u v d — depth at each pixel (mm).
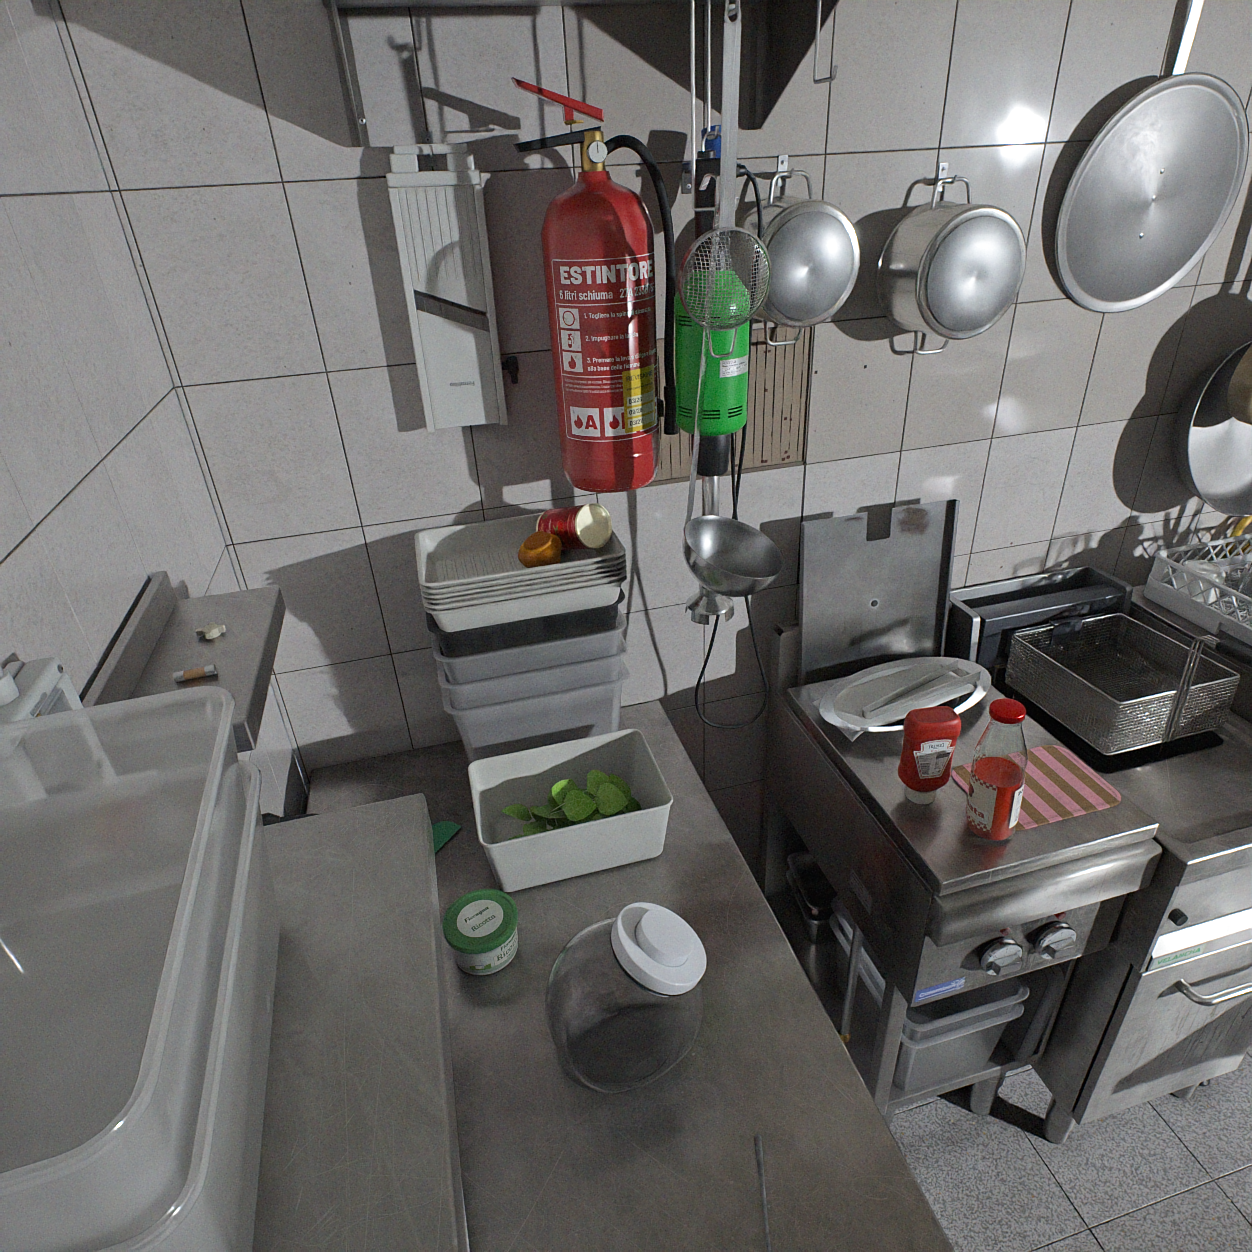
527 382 1303
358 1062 367
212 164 1061
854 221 1322
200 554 1154
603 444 1203
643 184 1211
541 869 1227
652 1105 953
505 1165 903
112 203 1044
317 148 1083
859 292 1382
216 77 1020
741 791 1879
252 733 758
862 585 1601
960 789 1343
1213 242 1503
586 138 1061
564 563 1219
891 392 1489
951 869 1194
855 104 1237
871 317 1411
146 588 927
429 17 1048
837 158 1268
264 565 1330
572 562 1221
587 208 1056
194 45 1000
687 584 1568
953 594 1740
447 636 1262
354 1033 379
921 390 1504
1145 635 1723
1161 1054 1538
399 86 1075
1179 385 1660
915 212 1333
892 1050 1475
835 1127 922
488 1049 1023
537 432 1347
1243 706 1532
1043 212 1402
